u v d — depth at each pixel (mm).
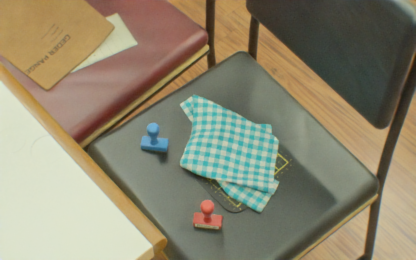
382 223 2132
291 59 2475
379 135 2301
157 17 1872
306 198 1577
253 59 1798
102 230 1240
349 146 2280
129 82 1757
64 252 1218
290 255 1521
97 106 1719
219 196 1579
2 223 1249
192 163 1600
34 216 1256
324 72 1565
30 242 1229
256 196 1575
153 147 1637
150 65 1785
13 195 1279
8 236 1235
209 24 1855
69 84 1756
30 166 1311
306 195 1581
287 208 1564
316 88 2406
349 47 1483
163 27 1853
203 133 1647
